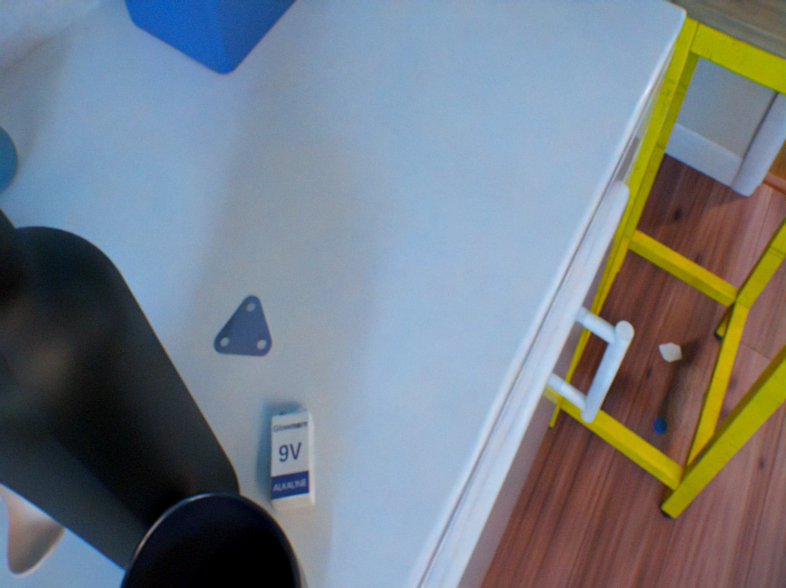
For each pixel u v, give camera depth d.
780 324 1.482
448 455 0.376
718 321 1.489
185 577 0.289
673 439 1.345
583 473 1.311
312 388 0.399
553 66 0.550
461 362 0.407
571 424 1.365
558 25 0.579
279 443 0.363
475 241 0.456
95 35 0.582
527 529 1.256
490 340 0.414
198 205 0.477
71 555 0.350
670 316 1.498
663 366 1.432
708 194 1.686
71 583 0.343
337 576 0.343
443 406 0.391
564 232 0.459
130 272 0.447
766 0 0.623
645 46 0.562
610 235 0.620
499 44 0.567
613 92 0.533
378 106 0.529
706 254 1.587
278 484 0.351
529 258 0.448
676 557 1.225
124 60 0.564
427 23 0.584
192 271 0.446
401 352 0.411
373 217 0.469
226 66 0.541
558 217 0.466
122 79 0.551
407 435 0.382
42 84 0.549
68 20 0.589
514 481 0.666
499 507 0.588
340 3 0.601
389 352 0.411
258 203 0.477
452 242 0.456
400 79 0.546
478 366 0.405
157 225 0.468
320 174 0.491
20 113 0.531
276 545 0.287
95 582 0.343
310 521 0.358
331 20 0.588
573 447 1.340
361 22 0.586
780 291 1.528
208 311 0.429
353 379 0.402
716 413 1.228
